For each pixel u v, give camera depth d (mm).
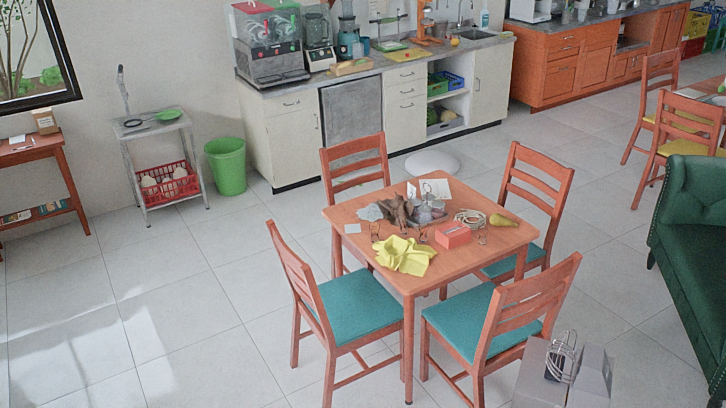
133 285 3467
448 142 5031
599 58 5559
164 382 2782
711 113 3241
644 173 3806
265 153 4197
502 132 5161
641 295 3159
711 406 2381
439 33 4870
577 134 5045
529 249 2837
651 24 5829
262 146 4211
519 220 2543
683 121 3414
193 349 2969
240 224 4016
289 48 3983
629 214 3879
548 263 2875
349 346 2391
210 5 3974
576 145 4853
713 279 2625
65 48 3644
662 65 6156
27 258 3776
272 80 3909
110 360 2928
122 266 3645
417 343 2928
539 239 3676
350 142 3038
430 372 2755
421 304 3188
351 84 4199
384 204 2669
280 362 2860
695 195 2959
